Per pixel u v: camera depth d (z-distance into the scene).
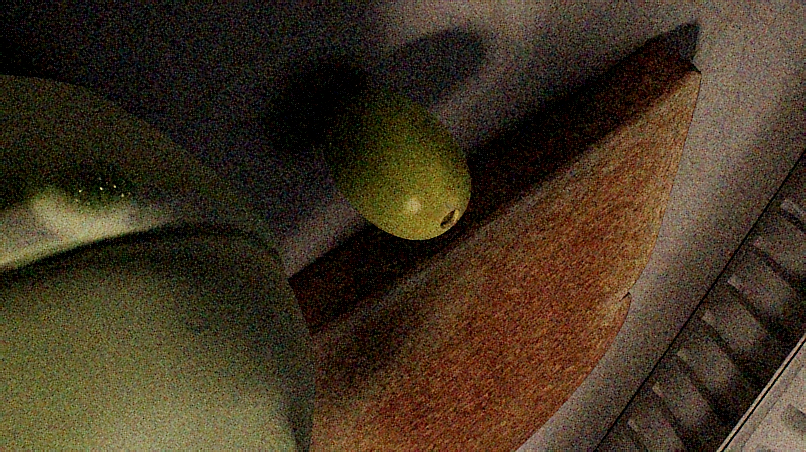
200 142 0.210
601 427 0.455
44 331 0.125
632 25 0.285
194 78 0.200
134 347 0.131
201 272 0.140
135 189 0.135
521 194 0.269
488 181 0.270
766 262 0.423
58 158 0.133
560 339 0.337
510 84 0.265
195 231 0.144
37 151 0.133
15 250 0.126
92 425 0.128
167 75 0.195
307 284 0.253
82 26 0.177
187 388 0.136
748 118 0.368
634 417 0.453
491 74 0.258
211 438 0.141
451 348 0.294
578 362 0.358
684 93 0.295
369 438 0.295
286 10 0.204
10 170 0.130
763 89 0.362
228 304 0.143
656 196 0.322
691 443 0.434
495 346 0.311
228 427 0.143
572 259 0.310
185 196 0.142
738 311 0.427
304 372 0.161
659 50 0.293
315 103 0.225
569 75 0.280
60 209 0.129
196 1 0.189
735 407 0.421
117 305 0.131
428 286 0.268
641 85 0.287
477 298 0.287
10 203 0.127
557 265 0.306
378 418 0.292
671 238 0.385
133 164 0.139
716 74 0.333
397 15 0.225
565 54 0.273
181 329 0.136
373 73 0.231
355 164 0.217
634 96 0.286
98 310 0.129
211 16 0.194
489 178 0.270
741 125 0.368
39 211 0.128
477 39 0.247
